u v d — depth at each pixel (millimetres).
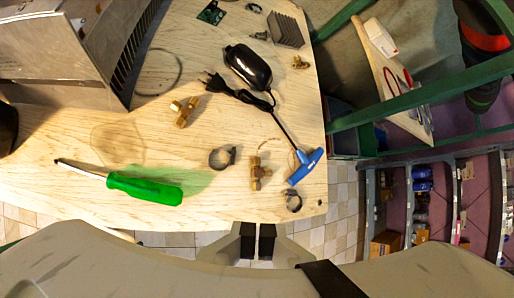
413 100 241
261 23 321
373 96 995
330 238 1080
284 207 257
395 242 1006
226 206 217
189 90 224
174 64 219
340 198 1197
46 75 68
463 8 129
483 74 107
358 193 1325
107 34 85
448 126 871
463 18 139
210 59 248
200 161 214
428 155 1037
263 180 250
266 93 285
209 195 210
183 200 193
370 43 383
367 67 706
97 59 83
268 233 82
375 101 1065
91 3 103
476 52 181
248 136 253
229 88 241
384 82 351
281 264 72
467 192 658
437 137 967
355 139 1003
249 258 80
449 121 862
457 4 139
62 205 112
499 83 185
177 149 203
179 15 235
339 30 513
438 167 937
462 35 188
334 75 816
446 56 454
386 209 1334
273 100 270
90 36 65
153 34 206
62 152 125
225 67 258
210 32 258
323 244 1040
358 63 689
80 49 62
